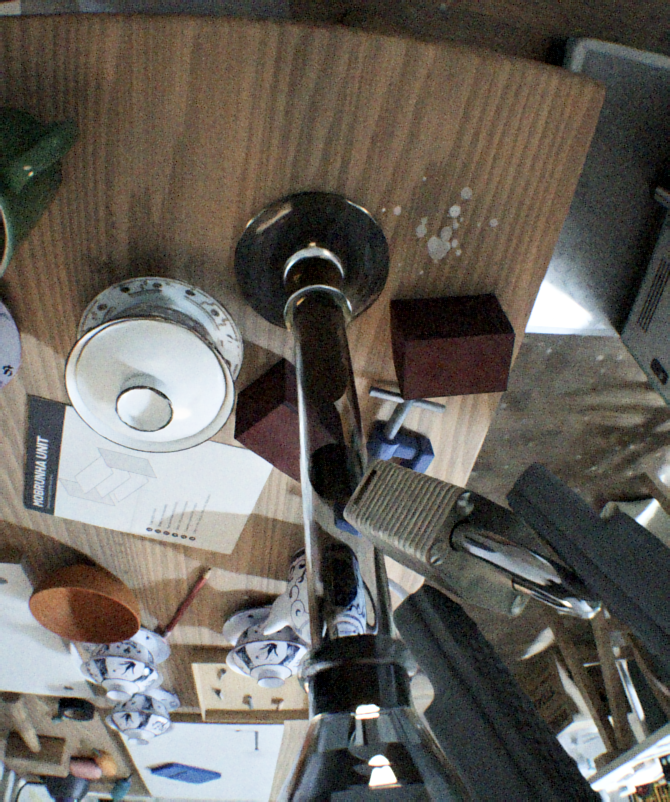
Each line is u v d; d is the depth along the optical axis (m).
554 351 1.415
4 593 0.595
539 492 0.117
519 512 0.119
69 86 0.299
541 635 2.450
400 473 0.142
